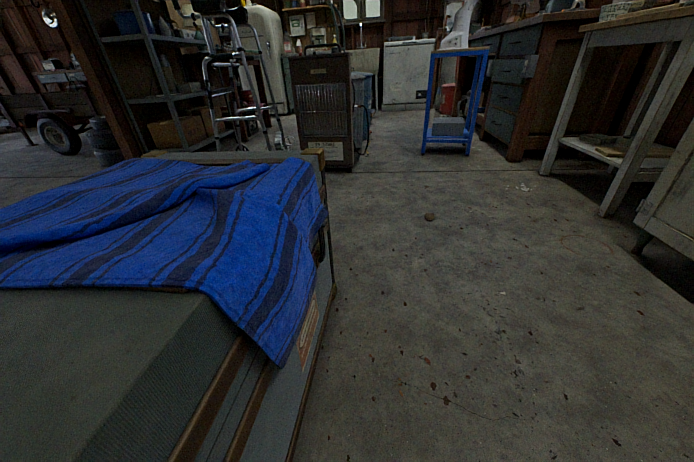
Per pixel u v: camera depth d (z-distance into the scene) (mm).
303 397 603
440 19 4355
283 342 388
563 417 606
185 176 470
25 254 329
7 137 4458
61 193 504
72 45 1867
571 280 963
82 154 3091
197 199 447
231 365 304
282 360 395
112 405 181
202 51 2767
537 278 982
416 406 642
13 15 5057
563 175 1773
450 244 1191
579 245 1132
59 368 207
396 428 606
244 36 4110
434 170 1991
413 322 848
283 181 508
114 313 253
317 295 715
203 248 330
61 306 265
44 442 165
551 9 1714
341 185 1847
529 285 954
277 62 4294
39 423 174
